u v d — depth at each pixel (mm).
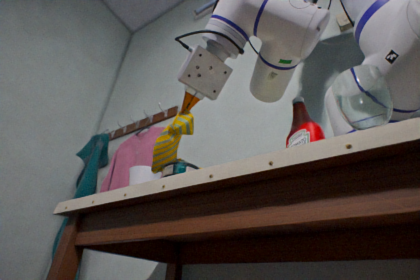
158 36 2228
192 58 525
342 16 1102
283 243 737
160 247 851
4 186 1316
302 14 455
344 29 1103
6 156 1358
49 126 1609
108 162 1604
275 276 762
